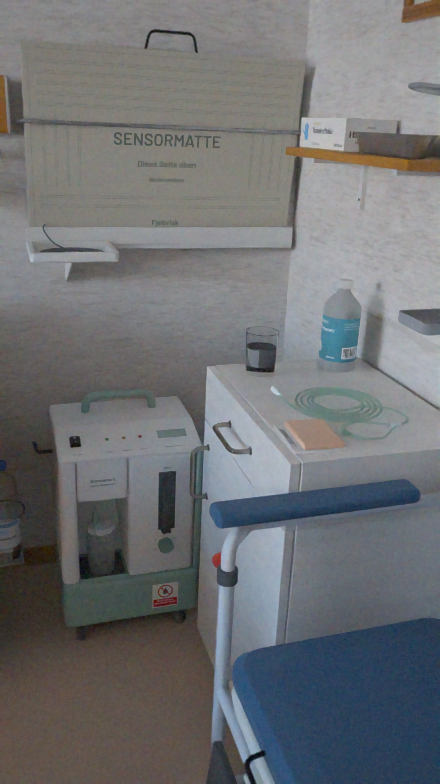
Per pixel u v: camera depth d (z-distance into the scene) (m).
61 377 2.005
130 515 1.751
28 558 2.165
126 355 2.039
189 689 1.728
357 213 1.674
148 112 1.765
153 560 1.815
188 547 1.833
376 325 1.623
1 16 1.650
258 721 0.957
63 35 1.702
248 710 0.986
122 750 1.553
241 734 1.050
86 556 1.891
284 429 1.254
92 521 1.790
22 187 1.796
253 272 2.064
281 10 1.829
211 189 1.902
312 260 1.934
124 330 2.011
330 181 1.798
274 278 2.091
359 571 1.264
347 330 1.539
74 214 1.828
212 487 1.601
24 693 1.694
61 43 1.640
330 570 1.242
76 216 1.832
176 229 1.901
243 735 0.997
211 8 1.778
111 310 1.979
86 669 1.777
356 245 1.689
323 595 1.258
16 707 1.653
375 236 1.601
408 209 1.465
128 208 1.861
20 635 1.883
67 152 1.753
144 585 1.835
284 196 1.972
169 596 1.871
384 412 1.361
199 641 1.890
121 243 1.871
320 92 1.819
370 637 1.107
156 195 1.867
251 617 1.388
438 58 1.334
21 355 1.949
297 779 0.863
